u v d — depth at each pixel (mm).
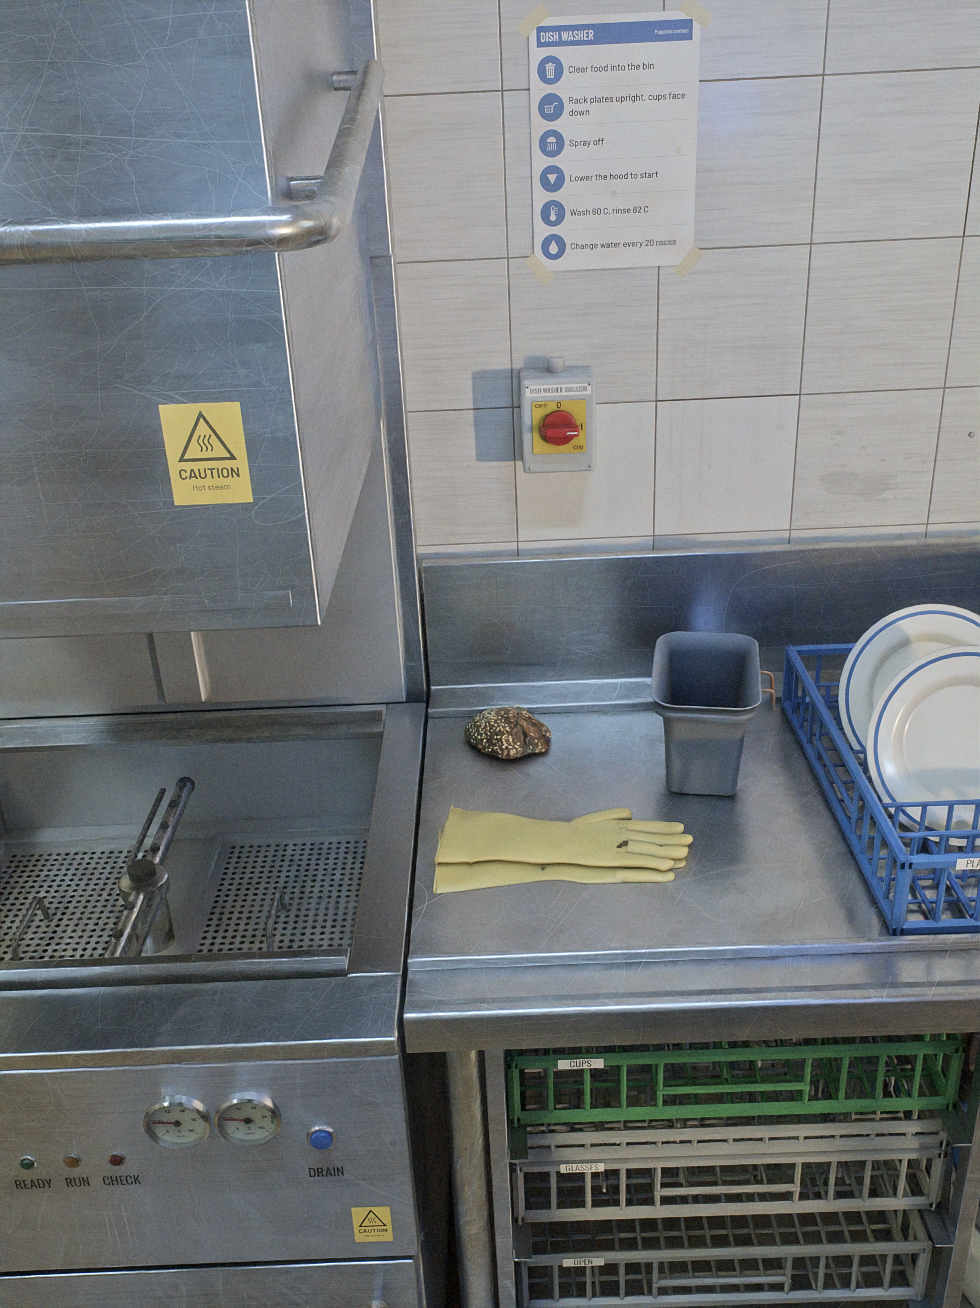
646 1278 1504
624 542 1742
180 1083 1160
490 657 1765
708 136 1506
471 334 1610
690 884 1331
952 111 1496
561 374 1582
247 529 921
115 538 924
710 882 1333
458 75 1473
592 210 1540
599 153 1510
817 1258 1658
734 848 1389
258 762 1728
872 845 1383
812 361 1630
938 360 1631
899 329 1612
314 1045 1141
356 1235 1254
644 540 1741
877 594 1727
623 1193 1392
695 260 1569
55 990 1221
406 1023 1156
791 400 1653
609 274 1578
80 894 1637
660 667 1522
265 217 747
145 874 1481
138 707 1751
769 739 1609
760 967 1204
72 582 939
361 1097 1170
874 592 1725
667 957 1216
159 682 1734
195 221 745
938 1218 1396
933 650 1467
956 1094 1327
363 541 1642
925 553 1700
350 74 1177
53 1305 1298
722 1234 1697
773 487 1707
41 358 863
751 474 1699
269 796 1753
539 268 1571
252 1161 1207
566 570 1706
